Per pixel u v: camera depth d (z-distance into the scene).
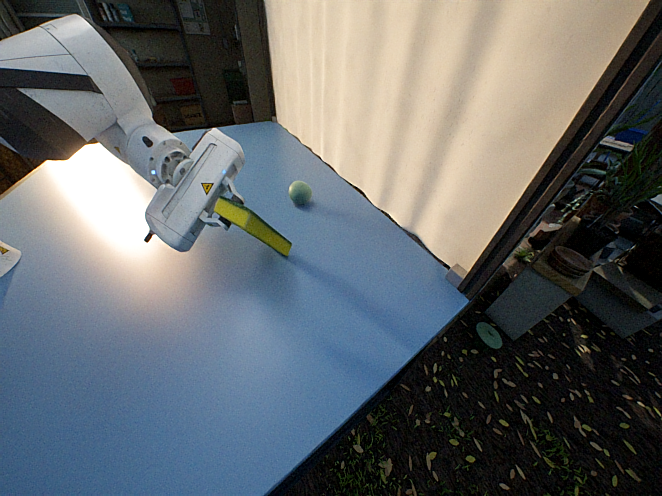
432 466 0.732
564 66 0.212
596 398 0.890
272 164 0.774
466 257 0.381
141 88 0.280
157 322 0.310
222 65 3.834
